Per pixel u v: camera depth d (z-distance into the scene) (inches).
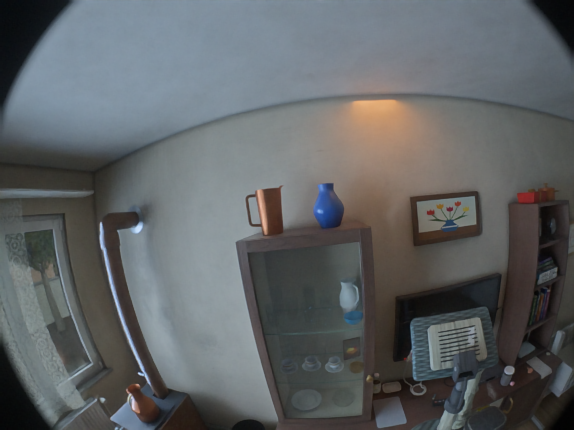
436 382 39.72
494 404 29.19
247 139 44.77
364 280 31.91
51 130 21.43
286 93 38.63
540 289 32.37
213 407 53.45
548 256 31.80
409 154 41.18
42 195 28.87
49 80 11.95
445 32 18.37
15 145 17.26
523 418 25.71
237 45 22.15
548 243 28.60
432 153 40.47
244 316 48.24
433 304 39.14
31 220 28.89
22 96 10.42
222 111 41.58
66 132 24.94
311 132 43.17
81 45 10.84
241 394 51.13
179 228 48.39
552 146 34.10
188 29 16.64
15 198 22.99
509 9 9.83
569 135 31.91
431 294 39.07
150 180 48.53
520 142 36.34
